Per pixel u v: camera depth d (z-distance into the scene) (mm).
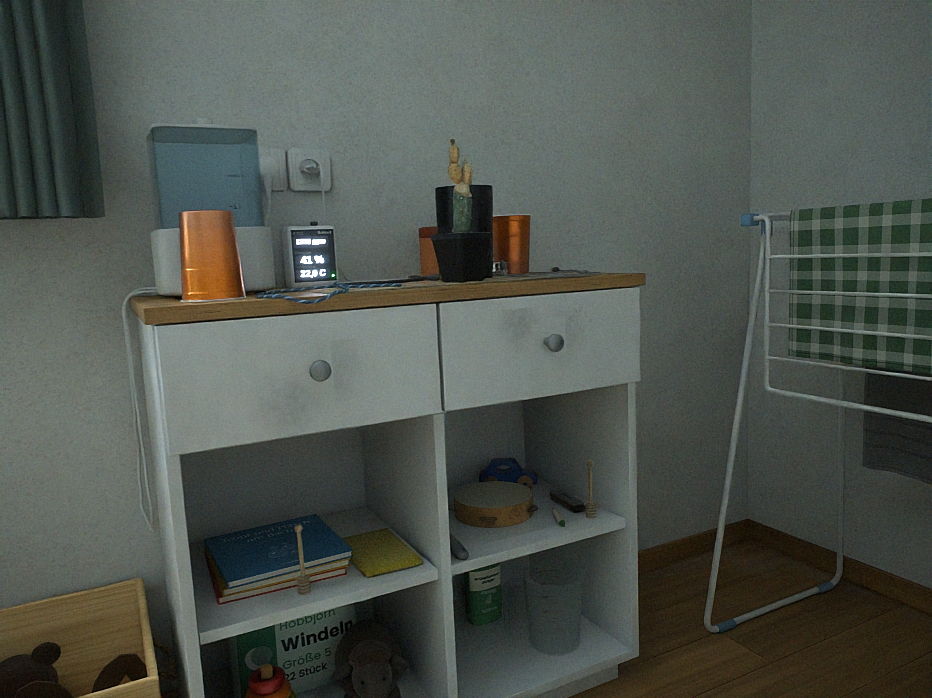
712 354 1913
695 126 1805
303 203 1366
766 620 1599
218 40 1267
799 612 1627
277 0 1307
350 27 1374
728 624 1560
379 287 1124
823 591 1703
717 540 1504
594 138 1664
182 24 1238
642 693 1360
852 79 1635
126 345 1224
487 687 1272
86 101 1119
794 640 1515
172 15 1229
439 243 1173
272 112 1322
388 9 1405
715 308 1901
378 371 1047
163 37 1226
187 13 1240
